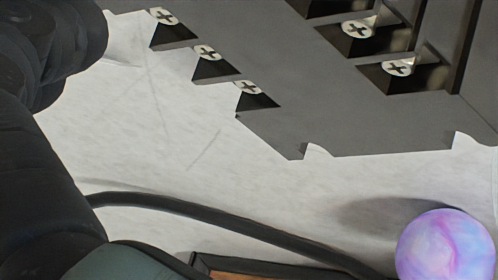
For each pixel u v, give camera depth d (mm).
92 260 113
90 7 175
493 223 440
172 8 297
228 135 440
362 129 326
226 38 302
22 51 154
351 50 294
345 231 491
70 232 120
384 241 488
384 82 304
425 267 419
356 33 287
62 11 170
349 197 458
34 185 124
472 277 419
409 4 284
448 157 402
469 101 296
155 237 572
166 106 433
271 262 554
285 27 289
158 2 296
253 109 335
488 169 401
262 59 307
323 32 287
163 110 437
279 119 336
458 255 417
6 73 145
